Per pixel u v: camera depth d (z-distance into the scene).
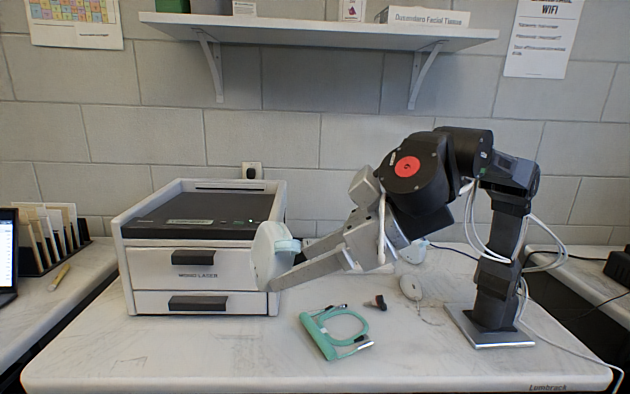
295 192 1.121
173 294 0.701
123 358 0.613
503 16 0.962
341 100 1.025
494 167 0.409
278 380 0.582
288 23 0.734
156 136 1.040
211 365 0.605
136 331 0.683
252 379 0.581
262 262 0.391
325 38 0.839
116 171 1.073
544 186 1.149
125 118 1.018
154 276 0.684
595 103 1.058
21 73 0.963
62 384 0.563
